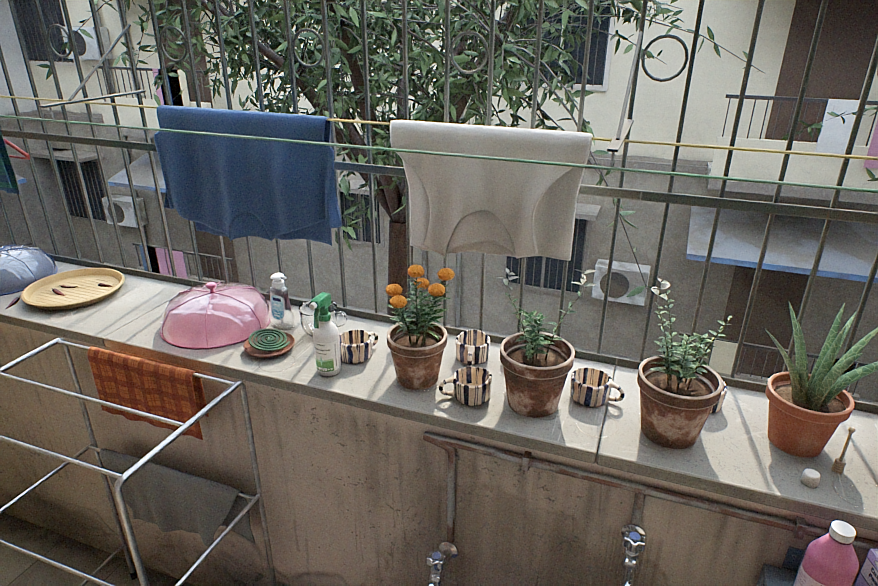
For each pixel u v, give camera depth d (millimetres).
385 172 1634
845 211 1285
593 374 1503
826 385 1217
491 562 1568
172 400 1634
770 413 1316
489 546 1547
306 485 1708
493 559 1561
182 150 1639
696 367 1265
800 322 1412
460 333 1654
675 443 1301
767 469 1256
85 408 1856
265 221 1639
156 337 1749
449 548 1556
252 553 1936
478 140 1337
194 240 1991
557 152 1284
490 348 1698
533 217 1345
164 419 1403
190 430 1665
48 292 2007
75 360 1861
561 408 1445
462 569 1617
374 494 1623
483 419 1406
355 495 1652
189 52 1708
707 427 1381
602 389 1423
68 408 1980
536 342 1346
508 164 1333
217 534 1964
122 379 1672
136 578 2168
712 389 1306
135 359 1636
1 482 2350
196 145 1624
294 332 1778
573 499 1391
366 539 1709
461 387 1431
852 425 1389
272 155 1542
